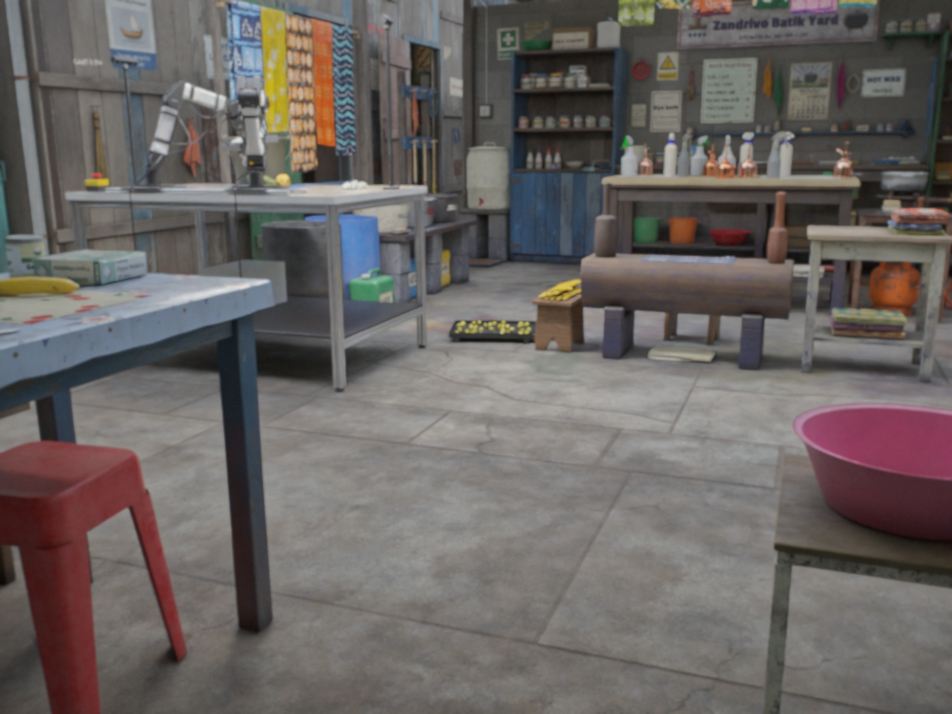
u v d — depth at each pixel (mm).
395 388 3747
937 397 3566
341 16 8176
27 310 1434
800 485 1322
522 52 7339
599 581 2077
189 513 2481
